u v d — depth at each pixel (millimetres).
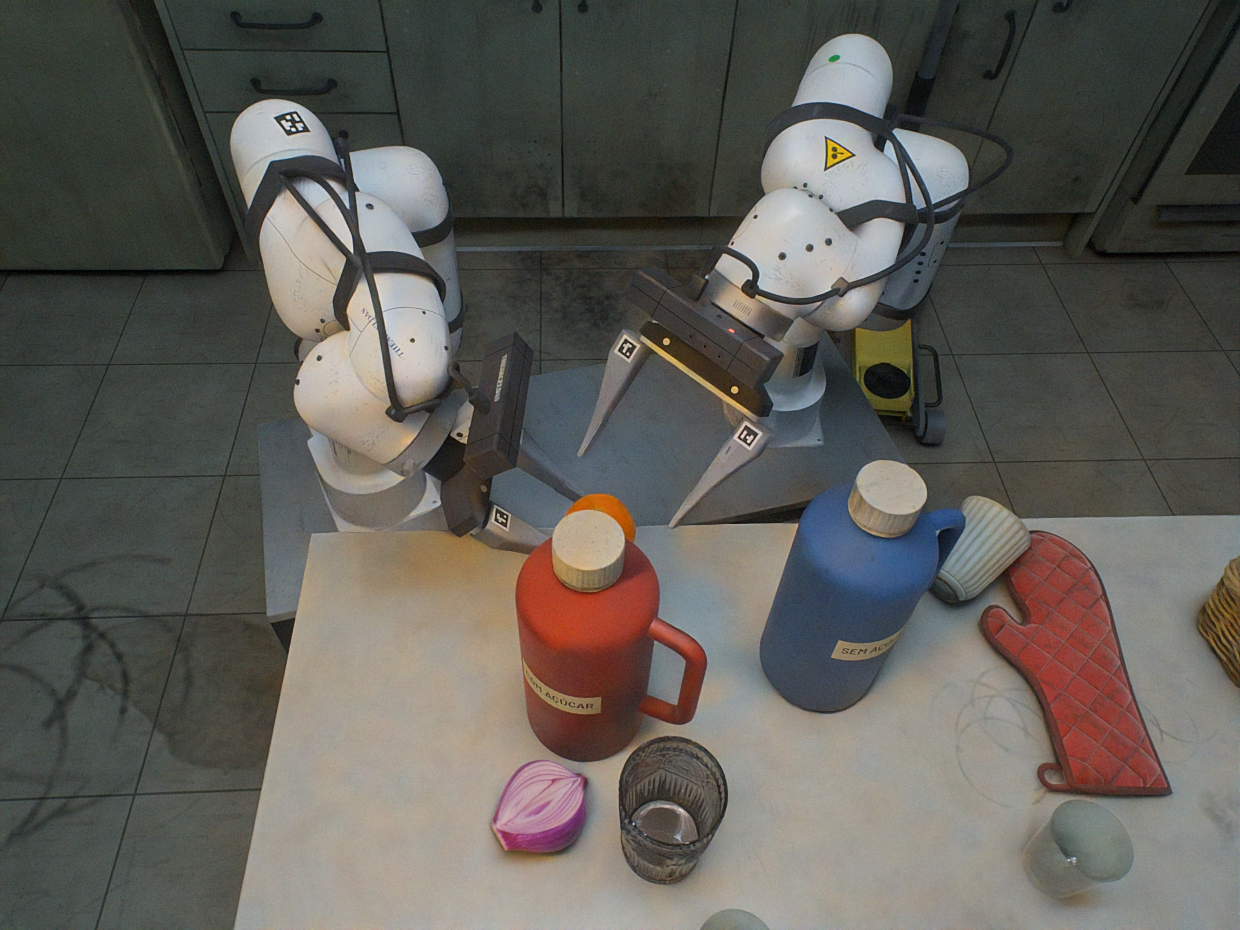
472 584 919
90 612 1725
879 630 720
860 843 773
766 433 727
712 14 1891
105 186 2079
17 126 1959
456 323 967
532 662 695
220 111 2015
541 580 656
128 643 1687
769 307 705
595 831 773
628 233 2391
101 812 1500
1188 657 889
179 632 1703
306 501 1171
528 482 1199
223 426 2016
